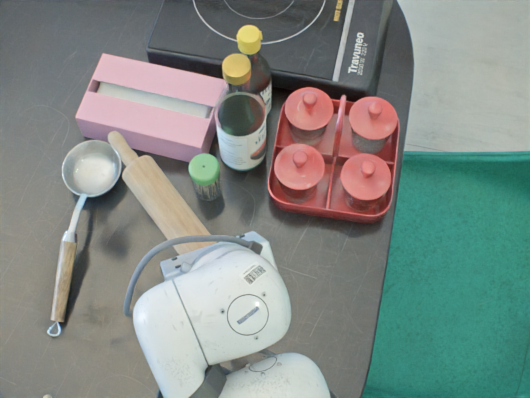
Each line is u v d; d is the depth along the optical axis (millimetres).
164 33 1229
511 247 1462
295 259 1146
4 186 1194
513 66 2158
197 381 597
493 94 2121
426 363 1378
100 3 1331
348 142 1216
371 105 1124
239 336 594
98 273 1138
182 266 673
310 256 1147
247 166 1172
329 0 1252
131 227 1166
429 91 2124
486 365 1372
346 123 1229
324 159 1190
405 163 1514
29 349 1092
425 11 2231
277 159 1125
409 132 2074
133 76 1200
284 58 1208
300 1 1252
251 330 594
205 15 1242
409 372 1370
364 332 1102
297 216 1172
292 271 1138
